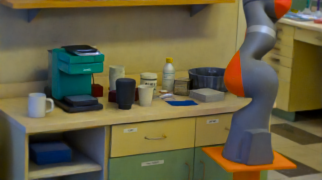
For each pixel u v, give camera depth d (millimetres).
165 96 4188
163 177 3949
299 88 7314
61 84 3874
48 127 3583
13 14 3955
